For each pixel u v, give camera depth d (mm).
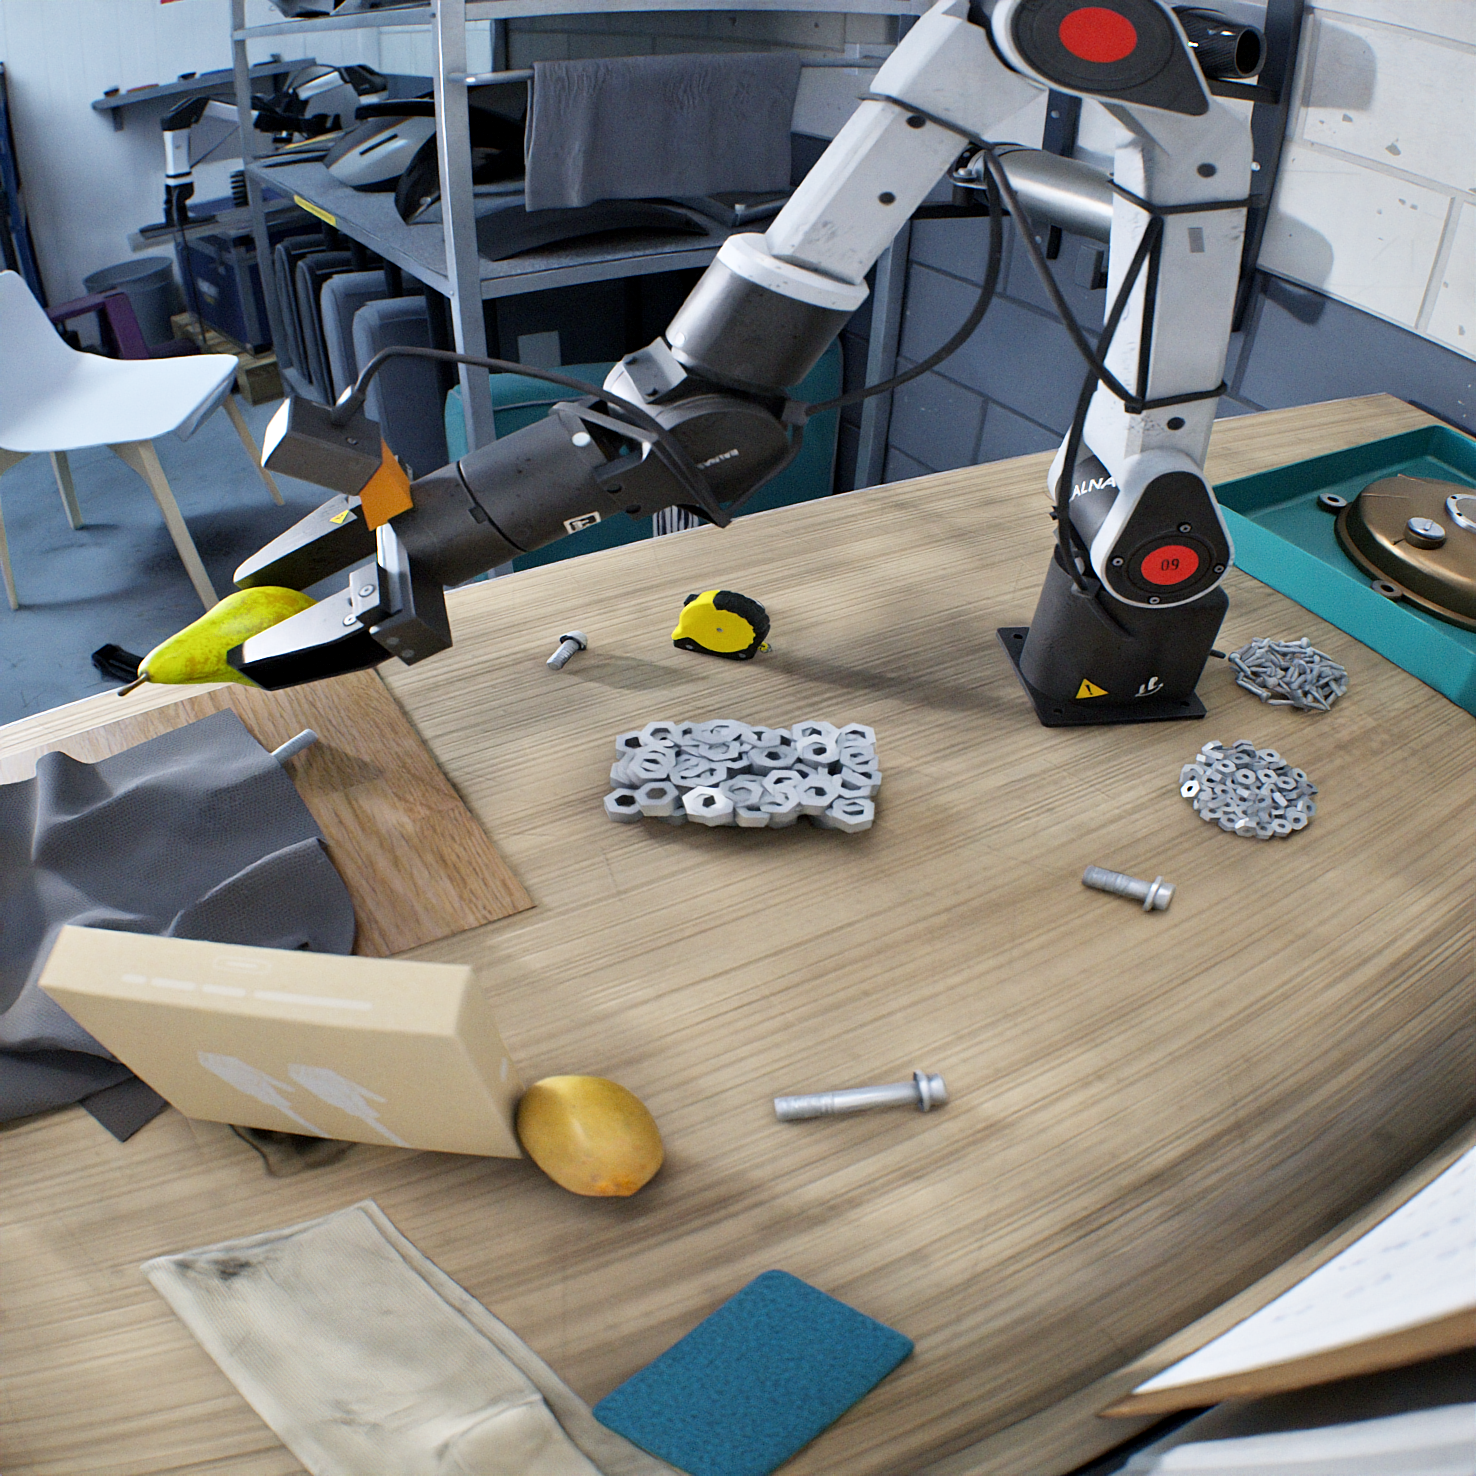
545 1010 439
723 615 586
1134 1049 425
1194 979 452
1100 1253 354
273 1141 382
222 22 2608
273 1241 346
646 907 481
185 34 2581
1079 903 486
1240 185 350
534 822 518
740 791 501
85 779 521
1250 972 454
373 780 534
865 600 657
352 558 520
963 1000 446
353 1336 318
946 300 1543
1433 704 599
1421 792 541
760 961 461
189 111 2182
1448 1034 422
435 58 1018
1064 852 509
